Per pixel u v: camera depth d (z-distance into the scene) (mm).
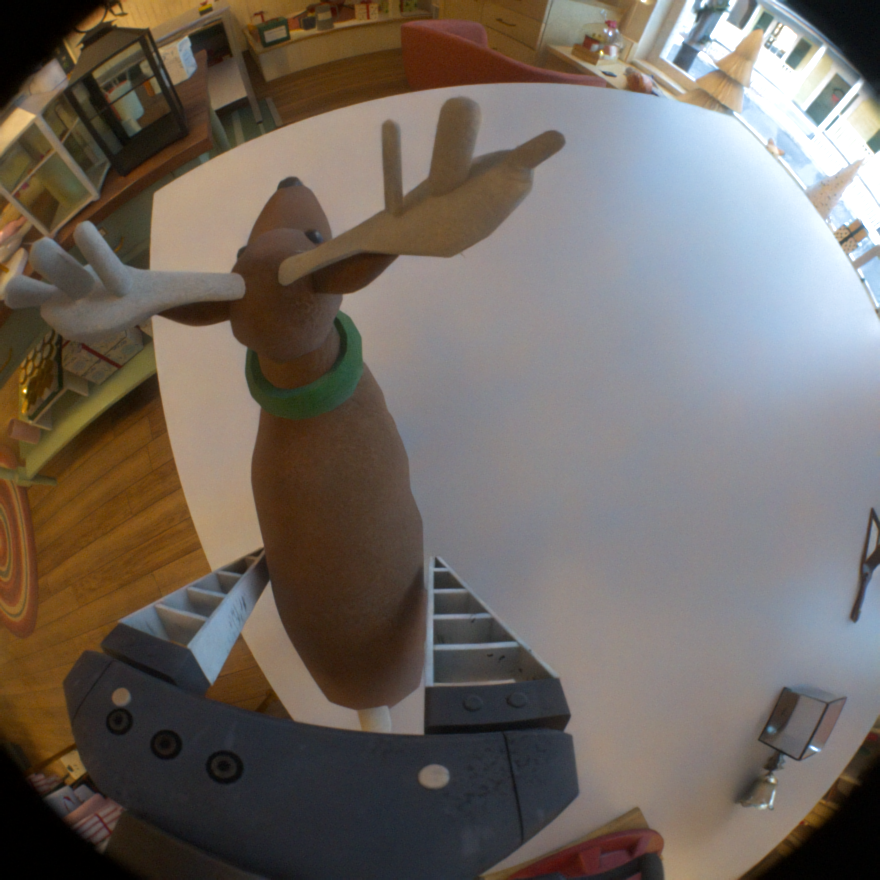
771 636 225
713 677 215
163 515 962
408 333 258
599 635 222
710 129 412
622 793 186
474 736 54
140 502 961
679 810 175
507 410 252
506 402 253
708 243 314
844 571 244
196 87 419
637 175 327
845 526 257
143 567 914
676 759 195
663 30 649
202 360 244
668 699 211
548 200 300
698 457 256
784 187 409
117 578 888
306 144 302
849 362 315
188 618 86
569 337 267
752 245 329
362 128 311
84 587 852
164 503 971
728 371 277
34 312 383
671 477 250
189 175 289
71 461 951
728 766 188
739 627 227
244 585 111
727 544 242
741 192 361
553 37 825
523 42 899
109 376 840
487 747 51
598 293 279
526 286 274
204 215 275
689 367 273
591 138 337
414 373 252
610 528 239
